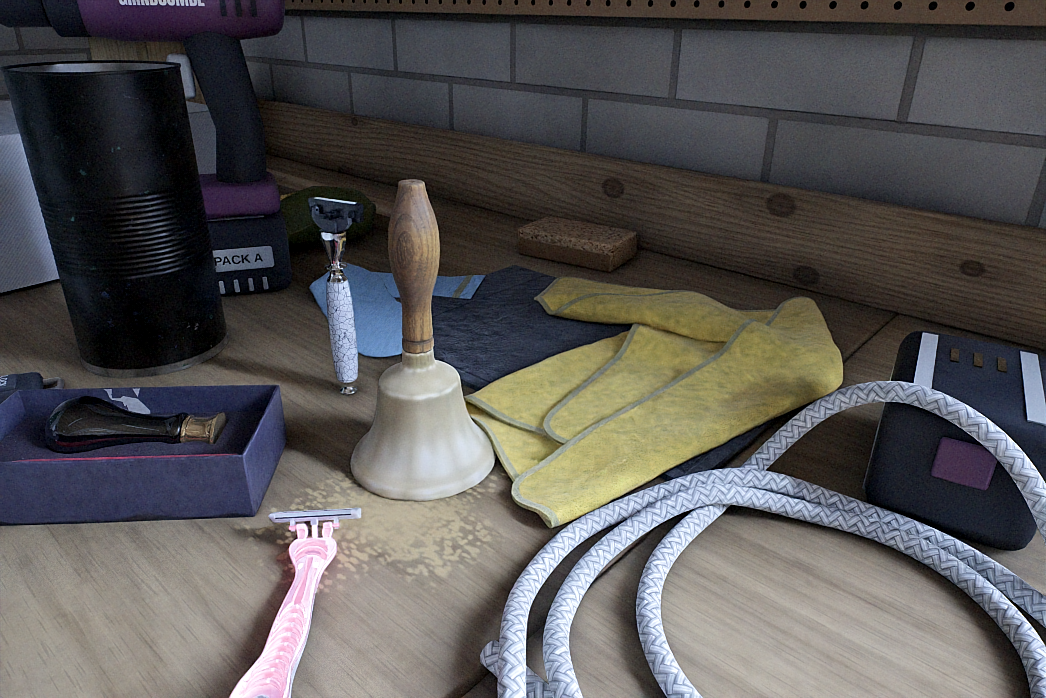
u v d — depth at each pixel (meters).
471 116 0.940
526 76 0.859
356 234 0.774
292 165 1.169
